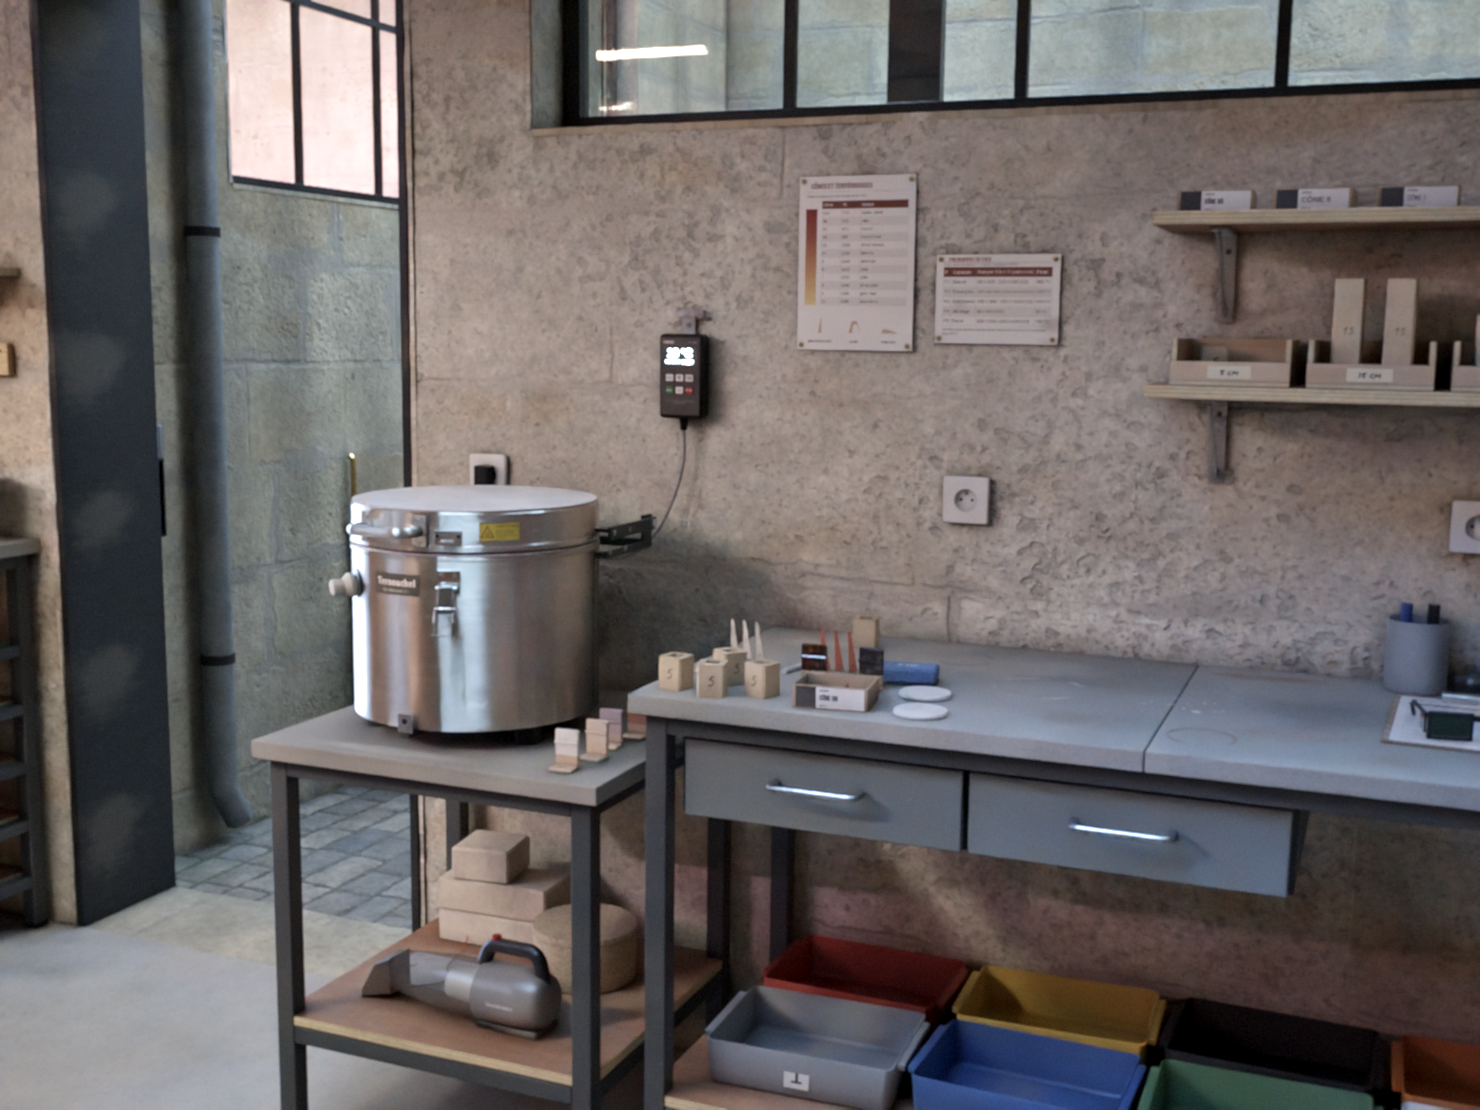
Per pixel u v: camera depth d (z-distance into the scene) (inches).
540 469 119.75
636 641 118.40
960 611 108.48
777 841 113.49
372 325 188.34
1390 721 87.06
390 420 192.72
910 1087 97.23
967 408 106.42
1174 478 101.74
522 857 119.65
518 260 117.99
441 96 118.88
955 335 105.80
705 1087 96.90
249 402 168.82
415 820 128.17
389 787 100.66
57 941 140.72
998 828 86.16
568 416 118.16
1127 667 101.08
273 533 174.06
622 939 110.60
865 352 108.63
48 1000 128.50
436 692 100.46
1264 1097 92.90
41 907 143.88
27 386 138.38
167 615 159.78
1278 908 102.77
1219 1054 101.94
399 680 101.20
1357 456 97.30
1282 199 91.45
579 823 95.50
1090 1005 106.29
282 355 173.41
